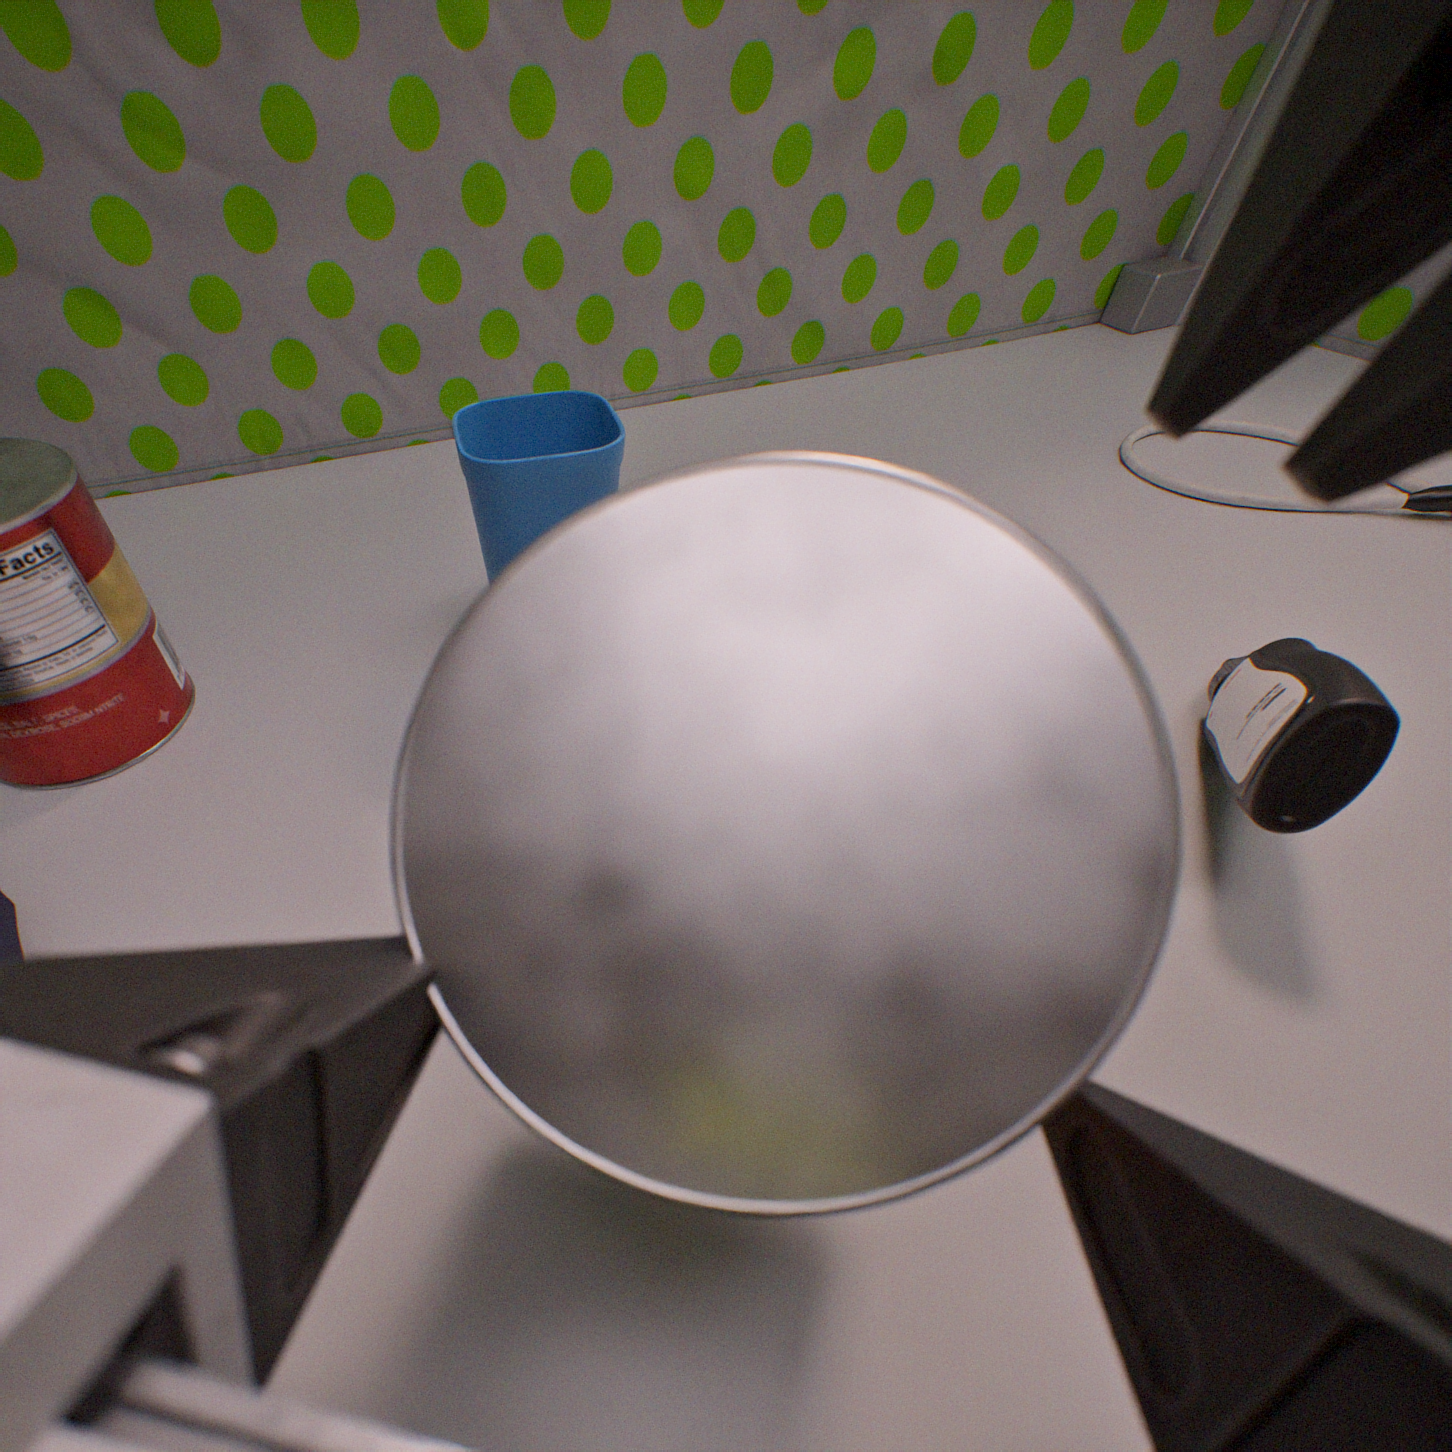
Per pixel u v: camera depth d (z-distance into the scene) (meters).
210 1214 0.053
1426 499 0.398
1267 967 0.241
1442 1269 0.066
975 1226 0.196
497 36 0.403
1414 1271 0.064
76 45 0.366
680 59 0.432
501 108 0.422
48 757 0.305
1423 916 0.251
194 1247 0.052
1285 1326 0.063
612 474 0.284
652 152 0.456
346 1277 0.194
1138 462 0.453
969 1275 0.189
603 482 0.283
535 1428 0.173
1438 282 0.069
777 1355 0.180
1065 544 0.410
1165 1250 0.076
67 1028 0.059
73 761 0.309
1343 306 0.092
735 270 0.513
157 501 0.488
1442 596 0.362
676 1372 0.178
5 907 0.232
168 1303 0.052
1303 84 0.094
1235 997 0.235
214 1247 0.054
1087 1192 0.091
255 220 0.423
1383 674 0.329
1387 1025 0.227
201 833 0.297
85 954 0.075
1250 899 0.258
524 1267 0.194
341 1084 0.072
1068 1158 0.096
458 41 0.400
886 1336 0.181
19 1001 0.062
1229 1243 0.069
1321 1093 0.215
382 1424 0.174
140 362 0.451
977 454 0.484
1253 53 0.528
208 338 0.452
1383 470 0.073
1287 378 0.531
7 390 0.443
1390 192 0.086
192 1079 0.055
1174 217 0.586
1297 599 0.367
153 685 0.320
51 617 0.274
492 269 0.471
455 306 0.479
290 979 0.080
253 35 0.379
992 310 0.590
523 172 0.443
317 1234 0.076
